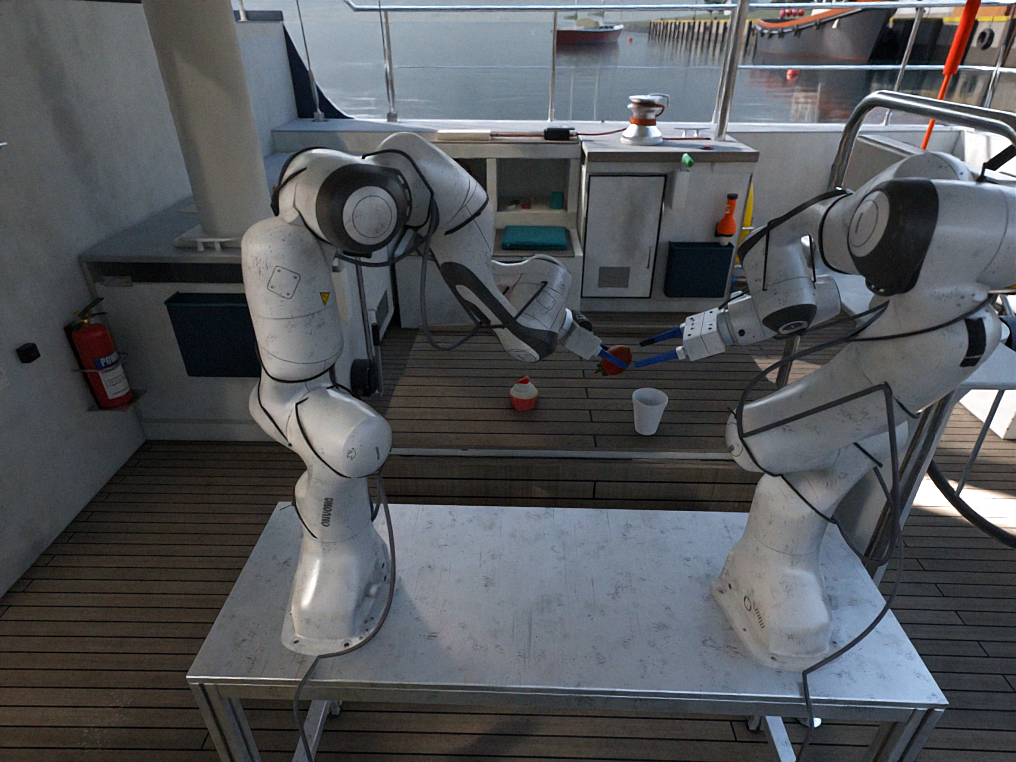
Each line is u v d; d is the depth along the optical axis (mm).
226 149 2157
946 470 2445
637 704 918
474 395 1527
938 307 628
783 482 931
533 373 1624
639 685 904
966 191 606
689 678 914
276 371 806
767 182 3980
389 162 772
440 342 1787
